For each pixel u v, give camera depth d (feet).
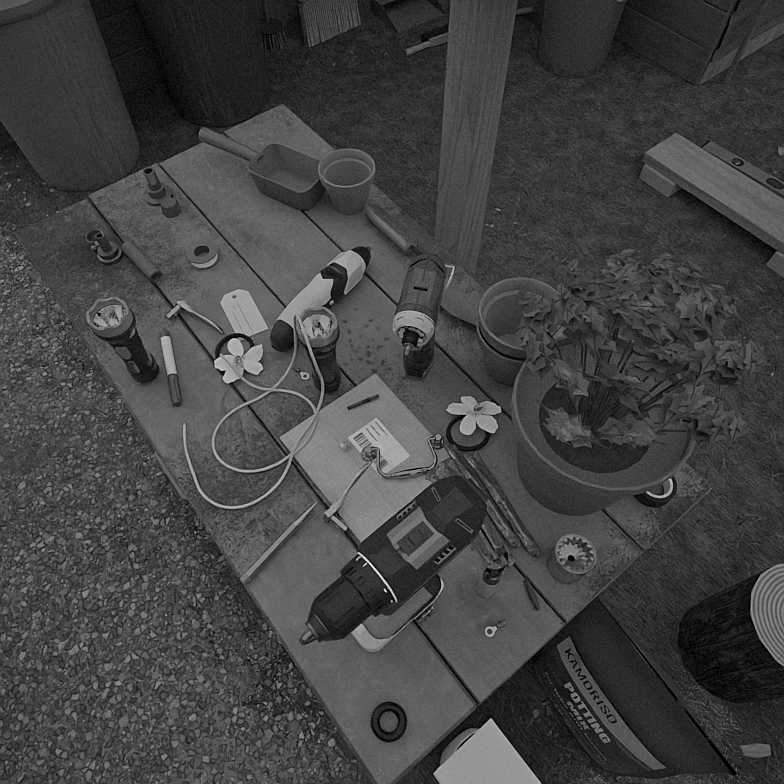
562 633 4.088
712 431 1.882
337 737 4.723
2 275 7.079
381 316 3.209
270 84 8.817
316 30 9.133
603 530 2.625
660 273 2.068
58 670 4.980
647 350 1.765
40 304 6.861
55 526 5.582
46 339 6.622
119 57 8.372
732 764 4.598
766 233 6.845
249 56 7.781
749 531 5.492
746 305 6.746
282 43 9.209
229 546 2.607
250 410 2.948
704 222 7.379
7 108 6.697
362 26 9.525
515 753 3.748
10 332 6.673
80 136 7.111
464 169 4.732
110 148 7.469
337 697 2.318
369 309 3.233
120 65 8.447
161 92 8.751
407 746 2.235
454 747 3.889
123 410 6.176
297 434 2.854
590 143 8.111
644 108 8.460
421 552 1.779
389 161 7.977
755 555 5.385
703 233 7.291
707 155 7.489
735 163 7.879
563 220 7.420
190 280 3.345
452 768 3.712
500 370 2.843
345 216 3.572
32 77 6.382
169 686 4.913
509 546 2.598
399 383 3.004
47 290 6.961
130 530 5.556
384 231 3.421
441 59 9.075
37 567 5.398
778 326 6.600
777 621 3.991
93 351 3.119
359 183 3.332
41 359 6.493
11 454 5.946
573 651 3.924
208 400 2.967
